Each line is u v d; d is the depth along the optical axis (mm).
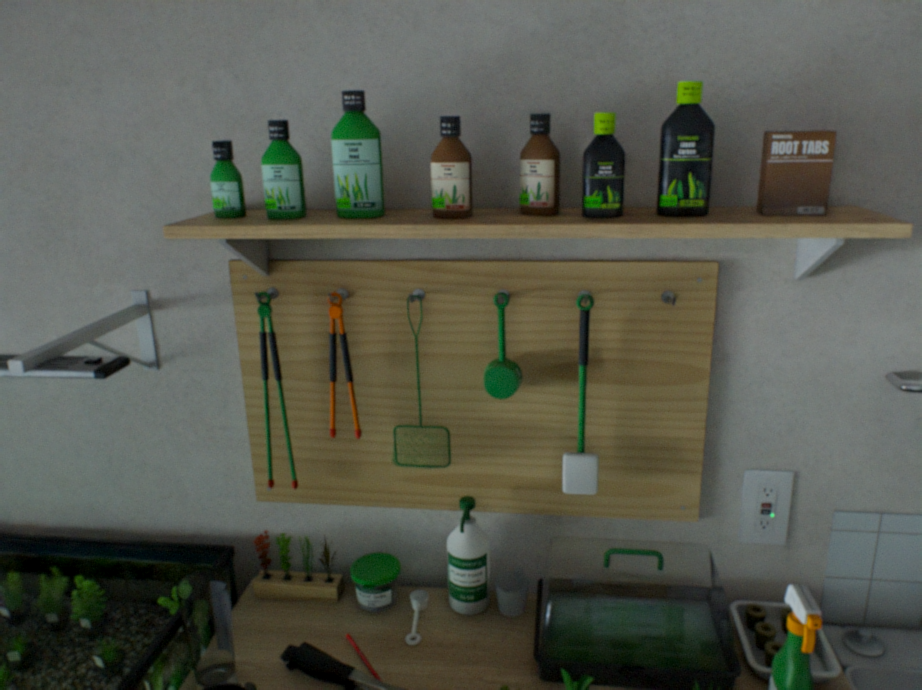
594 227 1048
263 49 1229
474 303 1296
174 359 1423
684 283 1239
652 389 1301
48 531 1585
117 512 1547
